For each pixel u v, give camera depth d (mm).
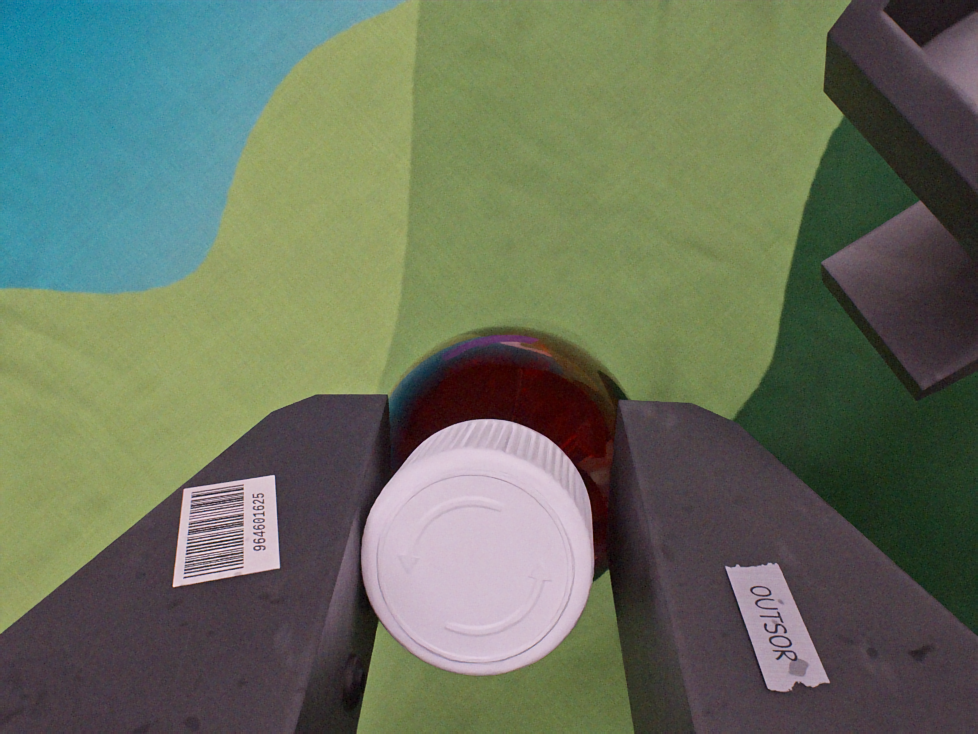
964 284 120
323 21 400
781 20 410
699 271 405
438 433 106
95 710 65
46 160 392
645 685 85
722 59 408
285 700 66
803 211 408
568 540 88
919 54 66
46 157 392
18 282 390
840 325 407
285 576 79
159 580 78
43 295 390
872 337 128
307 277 396
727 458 98
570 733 395
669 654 74
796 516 88
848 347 407
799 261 407
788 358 405
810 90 410
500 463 88
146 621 74
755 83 409
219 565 80
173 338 392
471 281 399
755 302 405
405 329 397
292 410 107
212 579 78
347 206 398
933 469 407
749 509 89
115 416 390
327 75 399
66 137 393
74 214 392
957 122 65
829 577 80
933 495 406
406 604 90
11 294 390
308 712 68
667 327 403
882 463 406
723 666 69
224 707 65
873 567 81
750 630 73
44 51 394
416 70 401
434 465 89
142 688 67
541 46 404
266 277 395
